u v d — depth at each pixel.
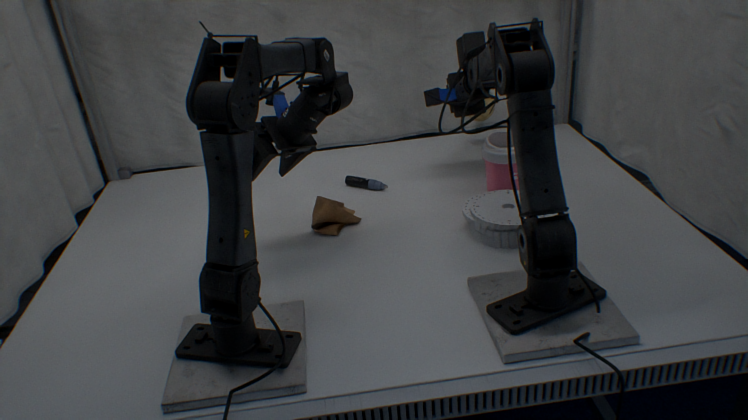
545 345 0.882
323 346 0.952
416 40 1.600
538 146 0.922
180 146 1.653
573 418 1.883
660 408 1.886
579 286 0.975
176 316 1.058
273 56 0.877
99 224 1.407
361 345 0.946
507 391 0.848
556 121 1.693
